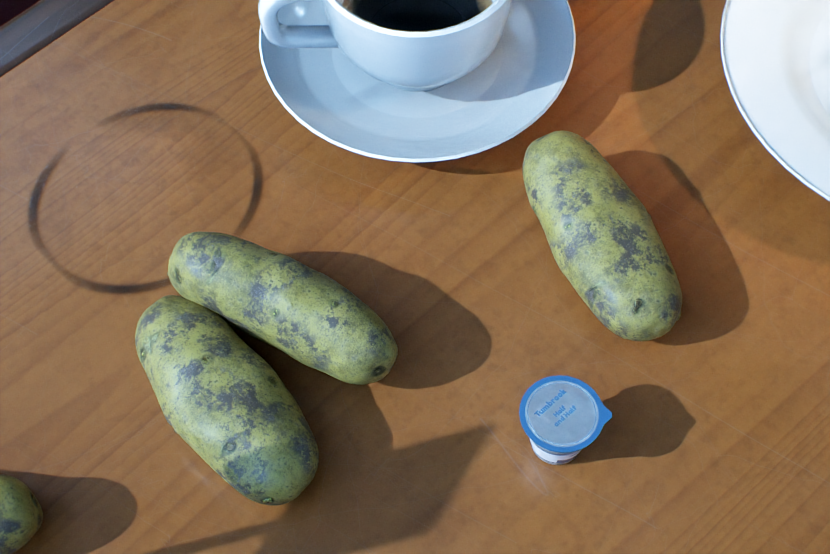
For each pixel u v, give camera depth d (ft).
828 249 2.004
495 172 2.077
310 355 1.823
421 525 1.795
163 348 1.804
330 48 2.164
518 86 2.109
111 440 1.859
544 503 1.809
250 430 1.743
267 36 2.030
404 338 1.935
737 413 1.873
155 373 1.804
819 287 1.972
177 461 1.843
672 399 1.884
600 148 2.098
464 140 2.042
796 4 2.170
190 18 2.234
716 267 1.990
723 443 1.851
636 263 1.864
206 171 2.081
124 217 2.040
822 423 1.865
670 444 1.851
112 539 1.788
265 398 1.773
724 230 2.022
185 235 1.874
